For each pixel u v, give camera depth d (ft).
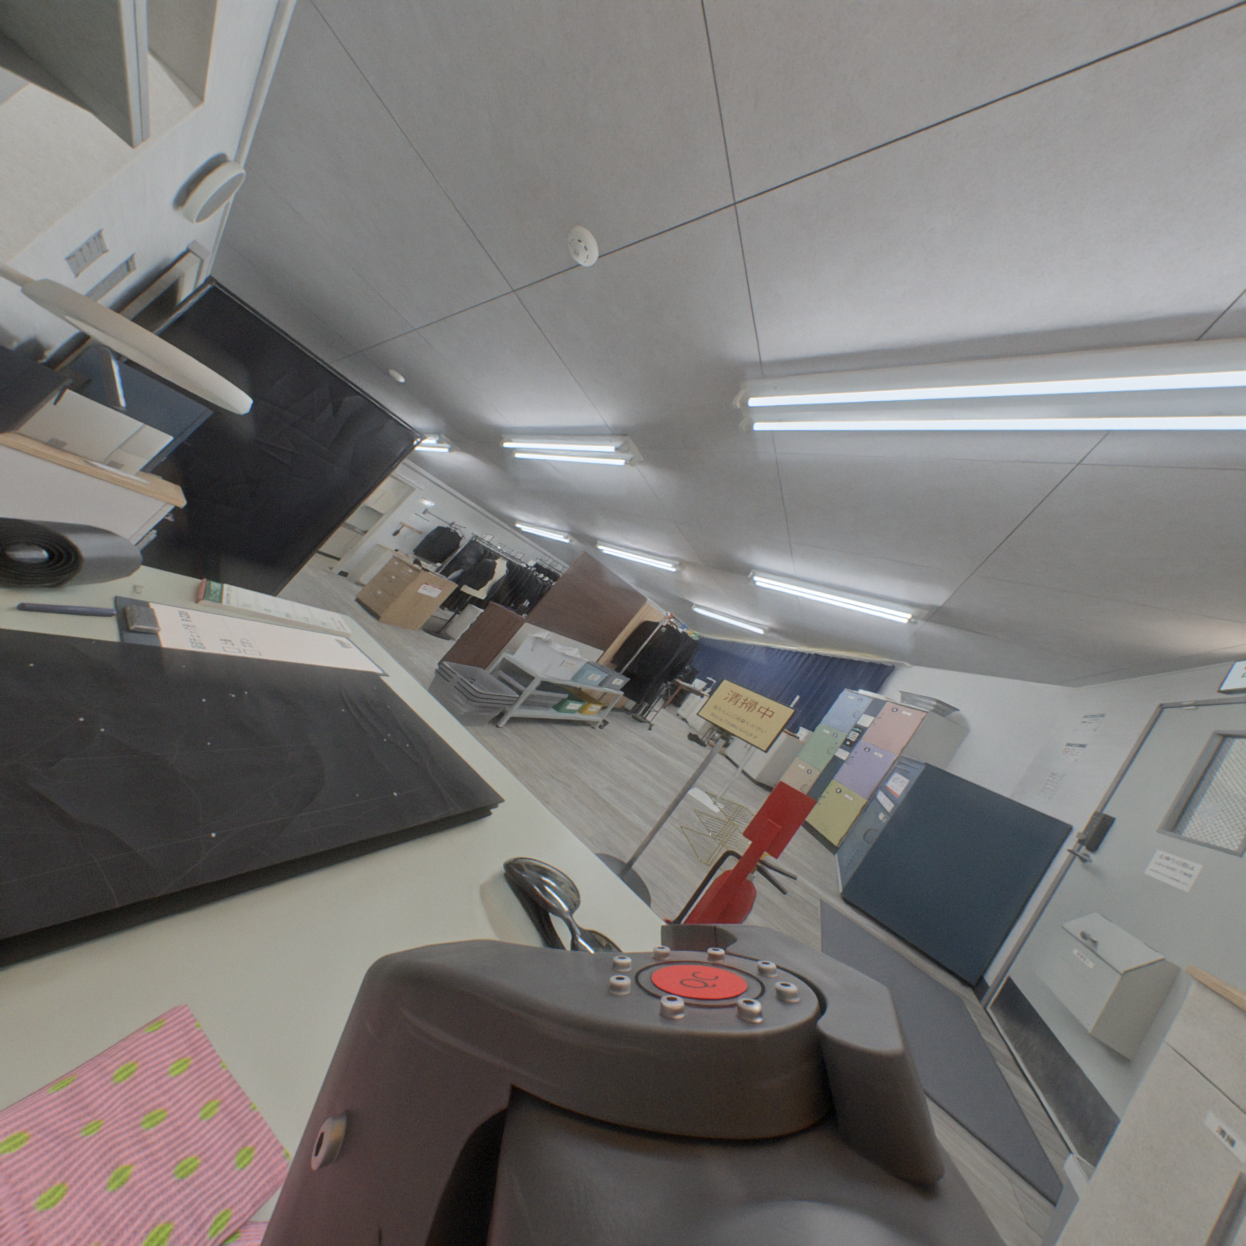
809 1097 0.166
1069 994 4.168
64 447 3.897
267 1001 0.474
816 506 6.214
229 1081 0.386
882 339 3.299
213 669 1.023
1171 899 4.171
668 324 4.104
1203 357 2.468
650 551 13.519
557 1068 0.176
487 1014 0.206
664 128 2.605
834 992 0.217
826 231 2.757
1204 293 2.263
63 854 0.469
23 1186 0.287
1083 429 3.288
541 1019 0.191
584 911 0.861
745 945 0.297
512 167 3.270
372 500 22.608
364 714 1.148
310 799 0.728
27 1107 0.323
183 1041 0.399
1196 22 1.582
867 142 2.271
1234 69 1.630
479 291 4.867
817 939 5.257
